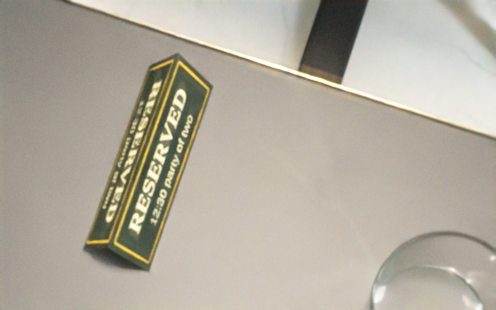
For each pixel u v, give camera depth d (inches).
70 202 30.15
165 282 29.73
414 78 61.81
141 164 28.64
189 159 30.43
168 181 29.81
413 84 61.74
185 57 31.02
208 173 30.35
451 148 30.56
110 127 30.59
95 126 30.59
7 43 31.06
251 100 30.79
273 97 30.81
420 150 30.54
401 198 30.26
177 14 62.44
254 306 29.62
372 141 30.58
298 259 29.89
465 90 61.70
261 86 30.87
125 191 28.60
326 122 30.68
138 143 29.16
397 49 62.15
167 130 29.36
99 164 30.37
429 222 30.13
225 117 30.68
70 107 30.69
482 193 30.31
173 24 62.32
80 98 30.75
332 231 30.06
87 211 30.10
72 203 30.14
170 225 30.05
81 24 31.19
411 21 62.50
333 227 30.08
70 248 29.89
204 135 30.57
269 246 29.95
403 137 30.61
